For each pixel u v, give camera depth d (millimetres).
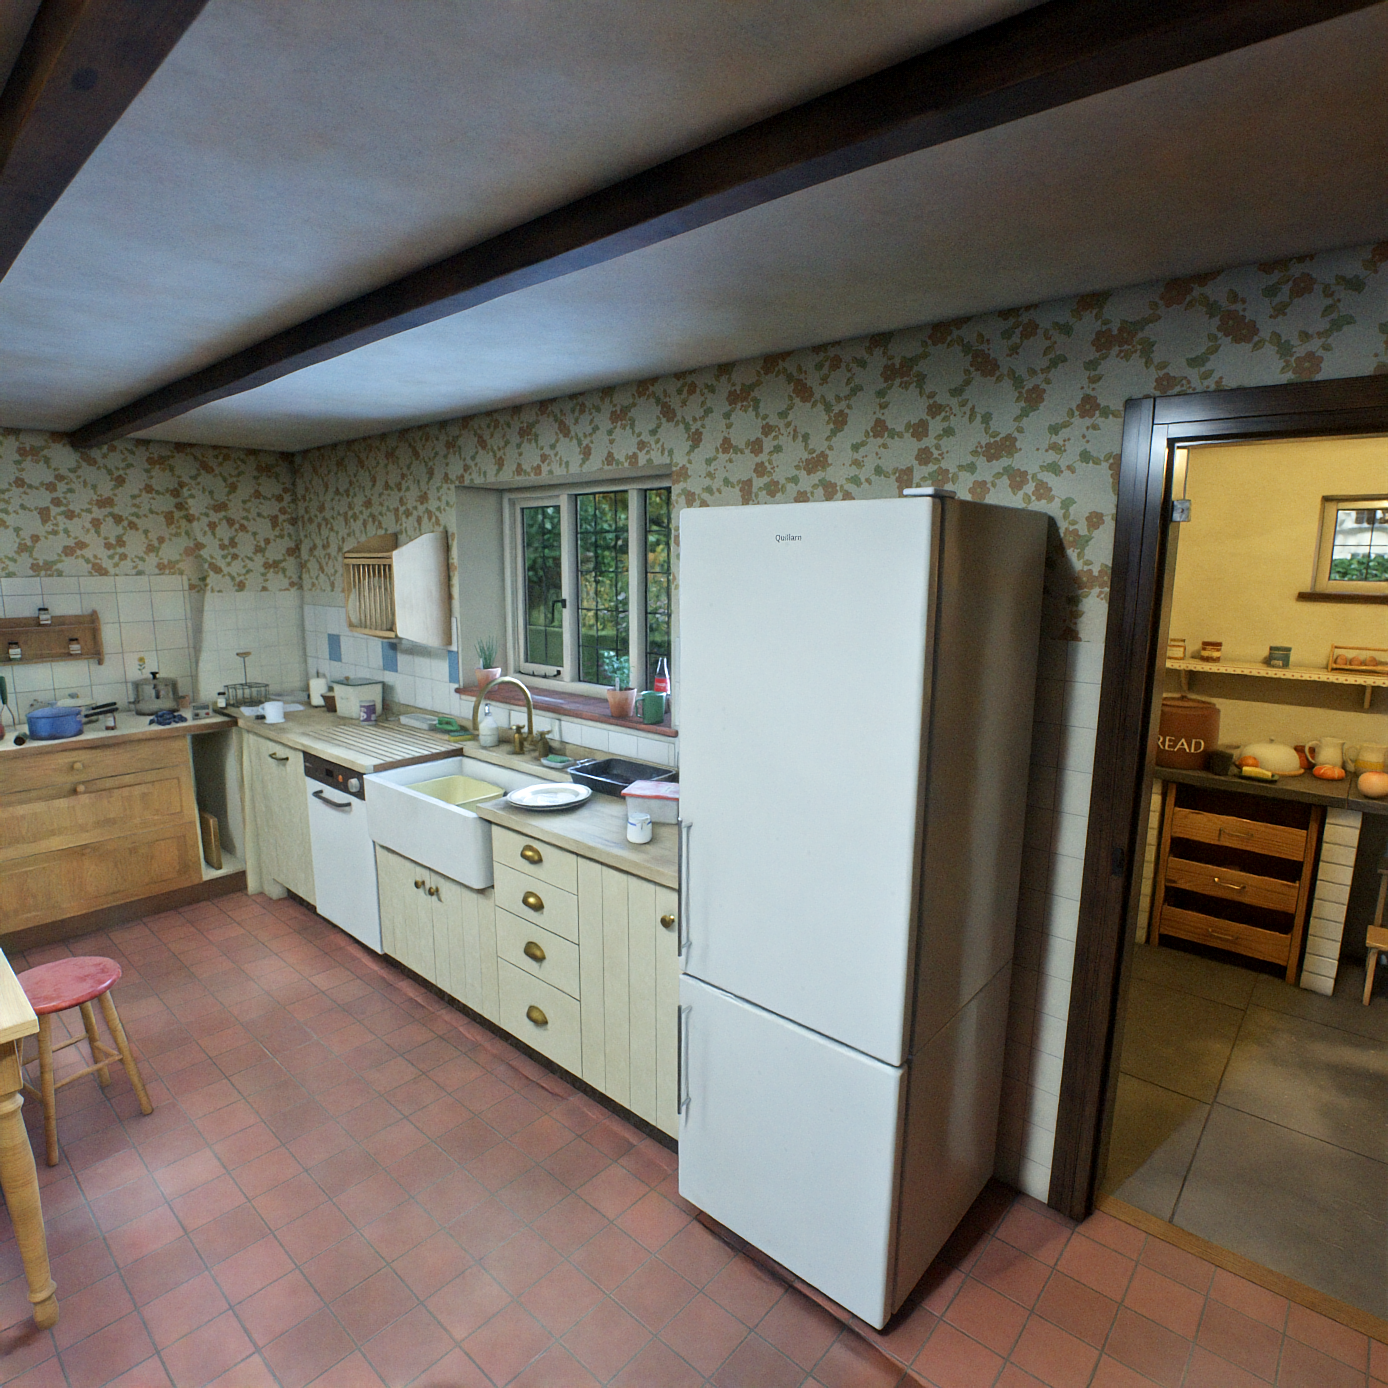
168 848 3755
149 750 3648
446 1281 1865
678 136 1127
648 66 962
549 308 1920
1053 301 1824
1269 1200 2100
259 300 1845
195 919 3750
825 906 1658
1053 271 1638
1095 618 1853
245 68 956
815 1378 1642
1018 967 2080
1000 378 1925
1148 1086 2583
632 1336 1735
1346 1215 2043
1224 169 1189
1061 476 1862
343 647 4377
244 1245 1951
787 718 1662
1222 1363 1658
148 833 3683
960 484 2023
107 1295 1799
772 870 1739
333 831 3373
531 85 1001
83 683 3898
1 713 3573
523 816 2445
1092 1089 1978
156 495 4045
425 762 3252
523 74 978
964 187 1273
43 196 1134
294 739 3462
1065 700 1920
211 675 4343
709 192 1154
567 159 1194
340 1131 2363
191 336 2139
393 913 3120
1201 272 1622
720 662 1762
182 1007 3006
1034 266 1613
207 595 4281
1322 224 1371
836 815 1612
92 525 3856
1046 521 1855
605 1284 1864
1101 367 1776
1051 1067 2053
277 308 1906
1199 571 3647
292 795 3643
